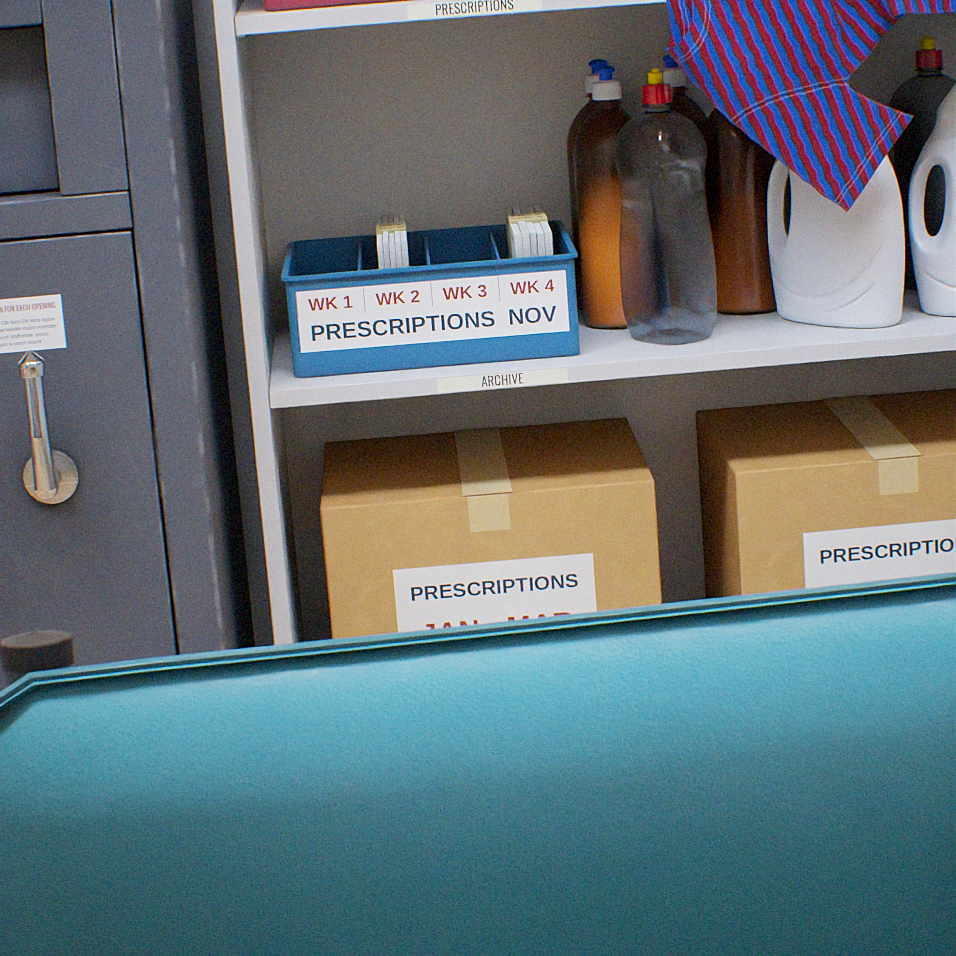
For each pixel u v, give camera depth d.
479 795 0.640
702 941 0.651
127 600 2.412
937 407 2.824
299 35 2.782
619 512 2.610
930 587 0.671
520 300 2.574
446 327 2.575
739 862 0.649
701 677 0.651
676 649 0.658
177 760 0.635
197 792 0.635
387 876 0.639
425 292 2.566
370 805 0.637
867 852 0.654
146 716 0.641
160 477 2.390
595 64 2.750
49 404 2.364
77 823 0.633
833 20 2.478
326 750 0.637
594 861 0.644
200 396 2.395
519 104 2.819
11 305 2.340
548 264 2.568
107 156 2.317
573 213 2.782
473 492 2.604
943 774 0.655
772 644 0.659
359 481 2.683
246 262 2.490
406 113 2.811
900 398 2.879
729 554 2.706
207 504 2.398
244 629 2.767
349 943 0.640
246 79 2.639
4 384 2.357
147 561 2.405
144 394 2.370
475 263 2.559
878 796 0.653
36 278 2.337
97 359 2.359
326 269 2.784
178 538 2.402
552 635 0.661
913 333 2.586
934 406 2.830
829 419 2.805
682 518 2.939
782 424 2.798
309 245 2.777
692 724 0.648
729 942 0.652
